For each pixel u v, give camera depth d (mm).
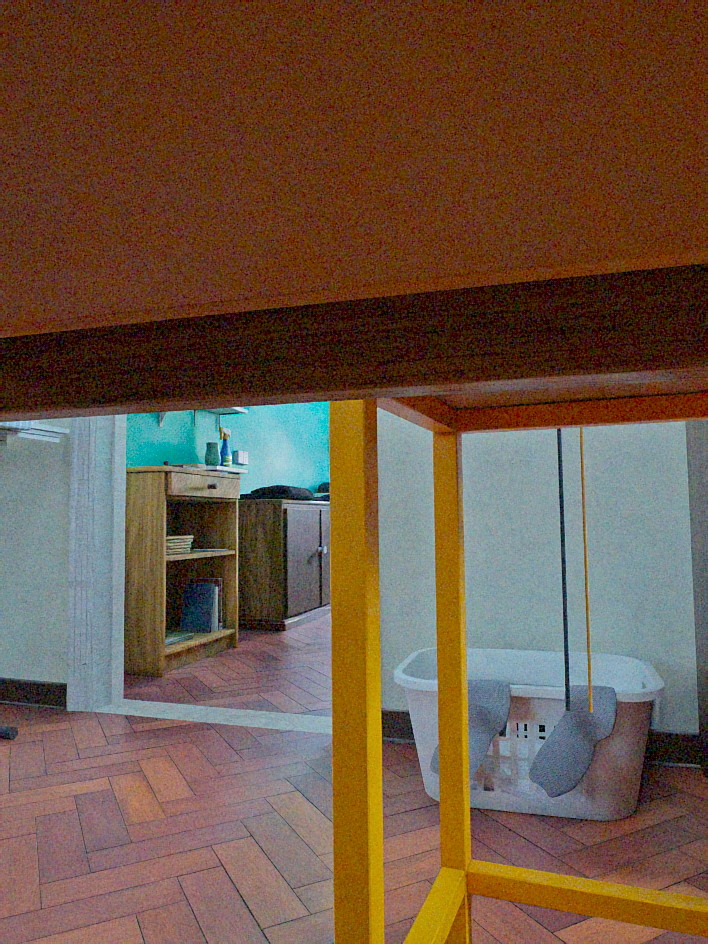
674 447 1599
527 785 1310
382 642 1789
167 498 2580
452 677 868
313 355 213
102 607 2118
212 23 76
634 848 1163
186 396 225
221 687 2340
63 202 118
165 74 84
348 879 542
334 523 566
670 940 907
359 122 95
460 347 200
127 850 1180
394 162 106
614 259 147
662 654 1577
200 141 99
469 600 1725
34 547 2166
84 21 75
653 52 81
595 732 1236
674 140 100
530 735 1292
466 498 1745
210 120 94
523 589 1685
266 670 2600
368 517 562
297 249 140
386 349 207
